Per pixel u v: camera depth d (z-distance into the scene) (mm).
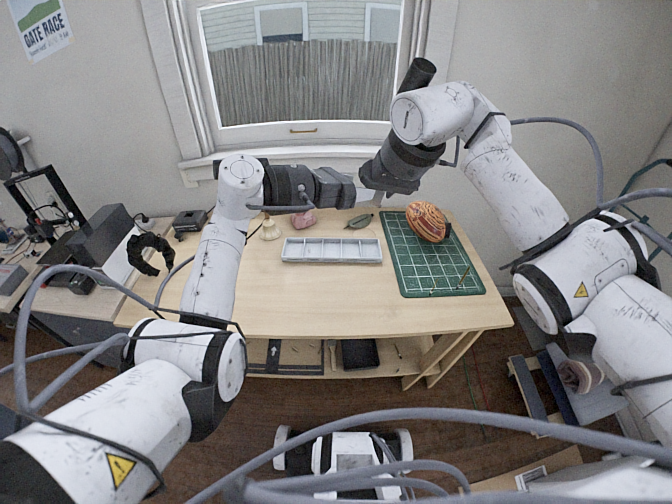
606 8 372
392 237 872
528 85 645
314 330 619
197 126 799
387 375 990
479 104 244
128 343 212
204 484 836
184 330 236
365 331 614
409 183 421
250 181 319
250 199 345
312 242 855
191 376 208
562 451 818
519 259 215
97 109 682
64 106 639
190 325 251
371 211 997
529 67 598
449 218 970
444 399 1124
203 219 938
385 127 879
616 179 859
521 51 565
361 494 370
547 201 198
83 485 71
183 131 791
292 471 793
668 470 406
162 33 532
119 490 88
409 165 338
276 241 868
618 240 145
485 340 1350
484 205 1058
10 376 1016
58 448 75
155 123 767
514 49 566
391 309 660
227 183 305
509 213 226
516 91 670
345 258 776
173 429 153
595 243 159
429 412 129
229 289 300
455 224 940
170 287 718
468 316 632
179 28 549
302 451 792
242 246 337
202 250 299
